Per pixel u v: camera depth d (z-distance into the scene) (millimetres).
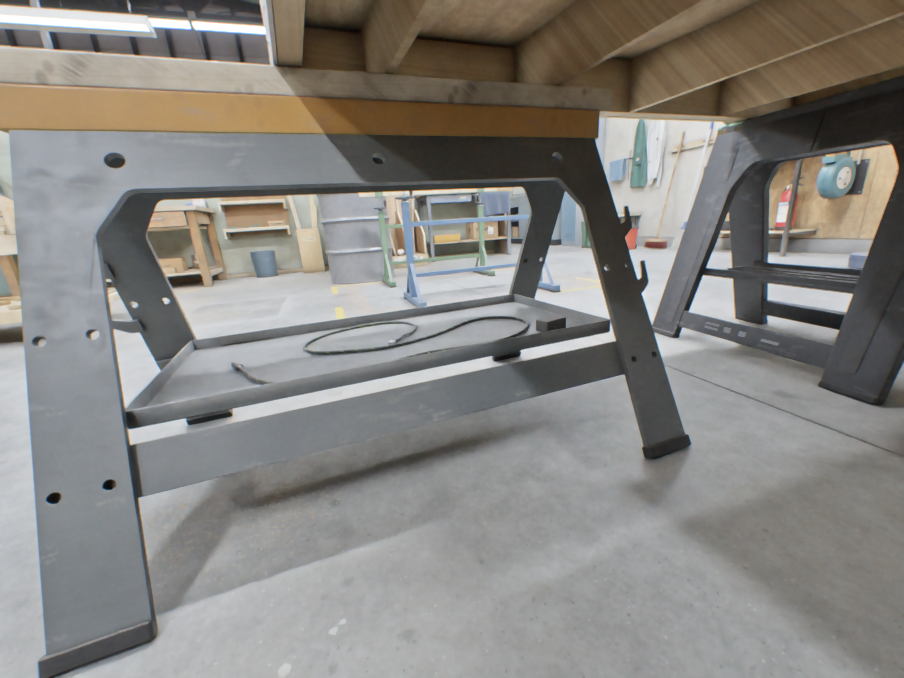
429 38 839
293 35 528
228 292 3481
